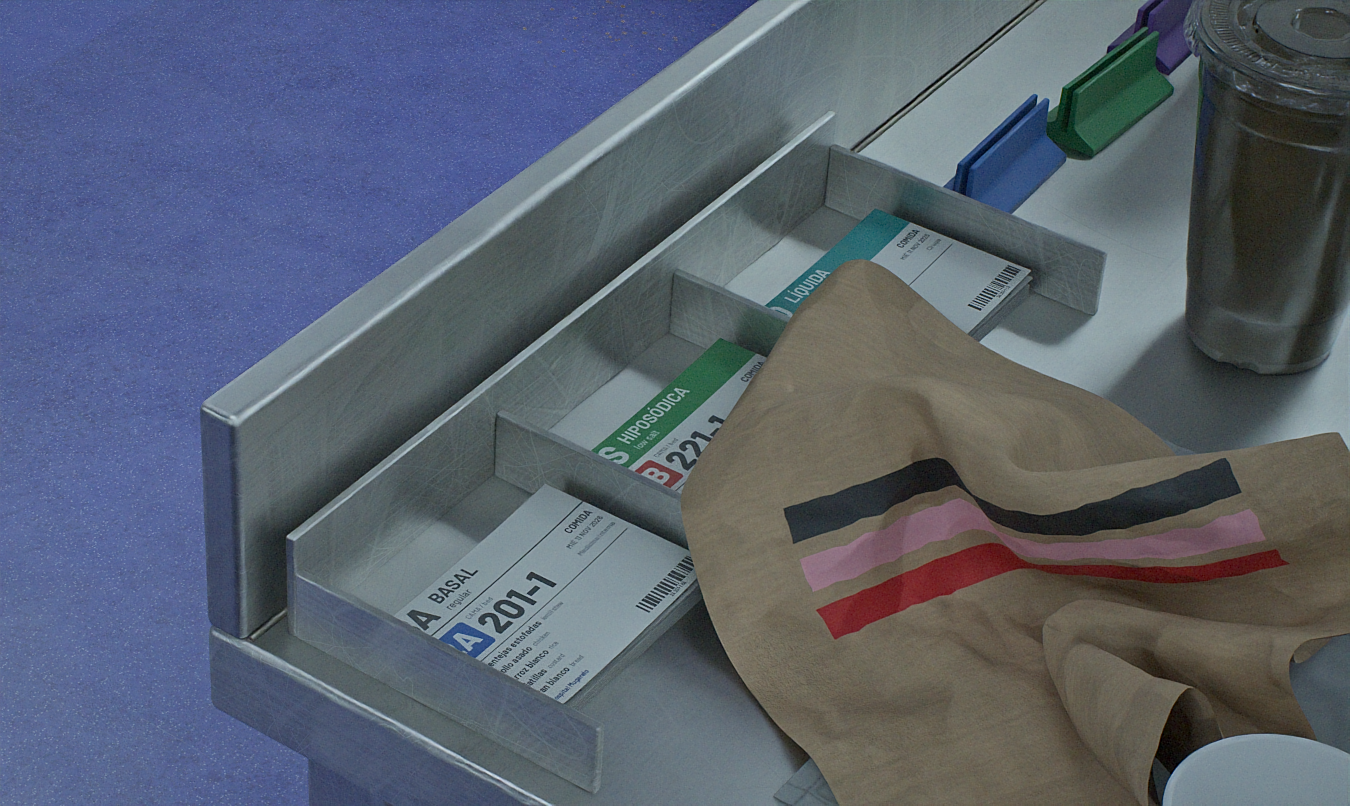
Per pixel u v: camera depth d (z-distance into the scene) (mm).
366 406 1143
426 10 3258
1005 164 1371
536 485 1205
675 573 1156
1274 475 1065
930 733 1095
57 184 2989
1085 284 1304
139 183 2994
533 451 1196
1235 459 1071
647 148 1242
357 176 3014
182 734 2410
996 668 1118
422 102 3120
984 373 1230
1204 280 1269
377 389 1144
